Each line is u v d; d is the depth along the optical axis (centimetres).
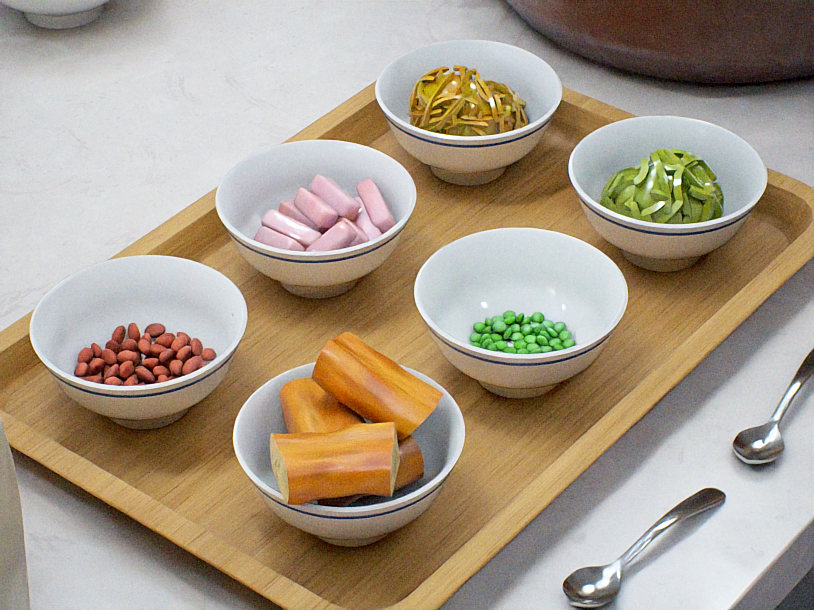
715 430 113.0
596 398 114.6
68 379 107.6
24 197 130.7
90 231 127.8
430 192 130.0
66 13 143.6
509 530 103.5
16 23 147.4
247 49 144.4
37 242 126.9
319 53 143.9
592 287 116.0
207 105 138.8
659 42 135.8
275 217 121.4
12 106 138.9
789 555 106.7
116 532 107.2
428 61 133.1
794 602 110.4
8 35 146.1
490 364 109.6
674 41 135.4
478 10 148.3
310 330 119.4
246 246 117.3
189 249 124.2
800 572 109.3
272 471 106.4
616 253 124.9
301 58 143.4
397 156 133.2
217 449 111.5
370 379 103.0
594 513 108.0
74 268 124.8
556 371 110.2
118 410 108.6
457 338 115.5
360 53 143.8
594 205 119.1
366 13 148.1
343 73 141.8
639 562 105.2
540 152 133.4
